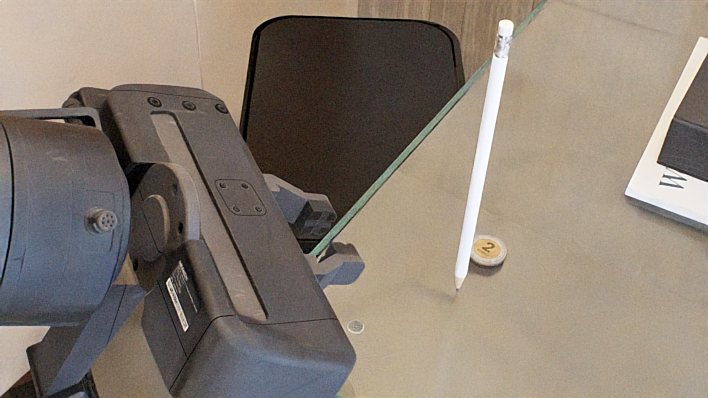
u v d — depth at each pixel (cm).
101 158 38.5
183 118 48.8
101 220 36.5
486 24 182.2
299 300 42.0
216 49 162.7
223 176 46.5
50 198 36.3
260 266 42.5
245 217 44.8
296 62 128.3
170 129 47.9
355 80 125.8
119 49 139.9
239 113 178.5
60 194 36.6
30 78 126.1
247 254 42.7
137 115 46.9
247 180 47.3
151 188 44.3
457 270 53.7
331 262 46.9
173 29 149.6
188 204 41.6
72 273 37.2
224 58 166.1
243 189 46.5
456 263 53.5
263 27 135.7
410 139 117.2
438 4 185.8
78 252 37.0
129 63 143.3
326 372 39.6
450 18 186.1
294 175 111.4
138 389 164.5
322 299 42.9
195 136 48.1
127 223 39.5
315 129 117.9
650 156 64.3
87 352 46.0
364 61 129.1
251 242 43.5
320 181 110.9
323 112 120.5
